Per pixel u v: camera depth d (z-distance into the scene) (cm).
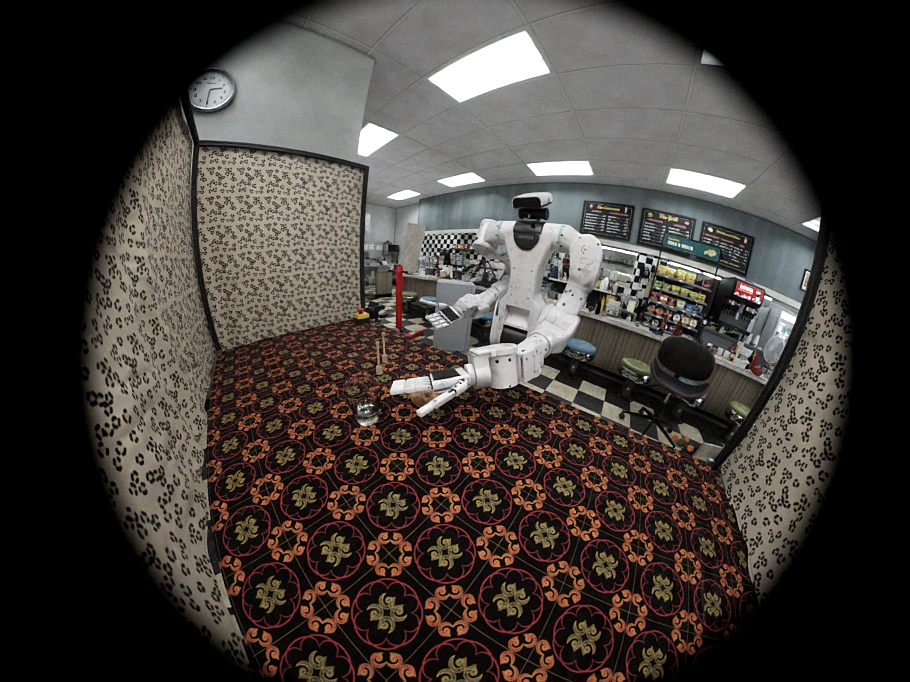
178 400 21.8
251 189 48.4
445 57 90.0
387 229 725.1
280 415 39.9
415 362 73.6
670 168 164.9
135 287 11.5
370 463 34.7
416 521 26.5
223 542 13.7
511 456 40.5
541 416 53.3
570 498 31.5
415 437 42.6
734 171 98.1
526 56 81.5
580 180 306.8
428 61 94.1
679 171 161.0
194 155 23.8
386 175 388.0
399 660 9.6
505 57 86.1
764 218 124.0
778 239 117.5
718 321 218.3
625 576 17.7
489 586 18.7
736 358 134.1
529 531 26.2
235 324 62.5
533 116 165.0
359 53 72.9
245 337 67.5
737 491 22.7
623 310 310.4
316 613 11.8
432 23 54.0
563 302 67.8
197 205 34.2
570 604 15.7
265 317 73.8
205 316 50.2
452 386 43.7
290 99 67.7
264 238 61.4
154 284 16.3
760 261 152.4
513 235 71.0
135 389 10.0
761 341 183.9
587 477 35.7
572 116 147.6
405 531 24.7
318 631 10.0
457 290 233.8
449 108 167.5
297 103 73.1
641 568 18.1
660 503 27.9
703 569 14.1
